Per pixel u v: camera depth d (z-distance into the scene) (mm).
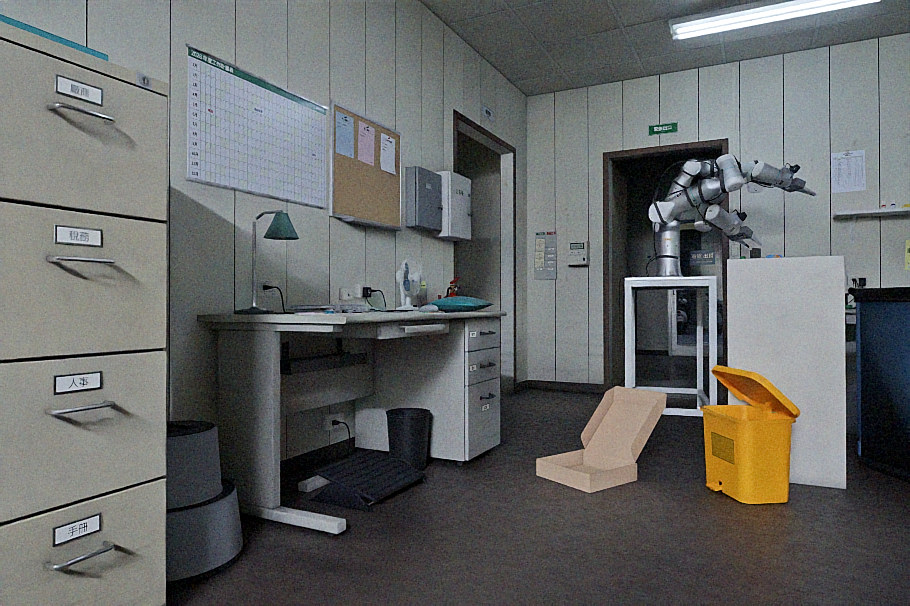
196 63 2276
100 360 1309
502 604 1548
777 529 2059
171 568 1639
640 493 2451
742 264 2684
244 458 2184
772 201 4621
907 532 2030
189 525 1677
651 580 1681
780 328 2614
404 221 3612
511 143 5189
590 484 2457
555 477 2615
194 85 2267
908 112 4239
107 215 1403
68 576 1246
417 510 2253
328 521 2006
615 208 5577
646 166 9108
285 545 1928
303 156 2809
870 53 4343
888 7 3877
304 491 2478
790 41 4378
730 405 2633
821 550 1883
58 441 1230
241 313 2253
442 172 3877
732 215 3403
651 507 2283
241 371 2194
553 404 4624
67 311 1247
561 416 4131
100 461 1308
